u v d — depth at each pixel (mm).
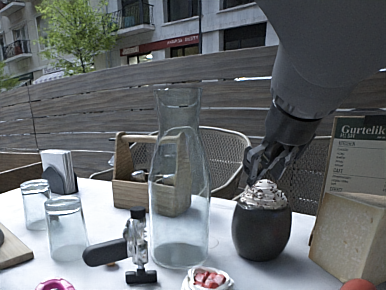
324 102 333
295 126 387
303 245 512
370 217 343
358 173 438
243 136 1147
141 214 397
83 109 1981
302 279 420
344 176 452
